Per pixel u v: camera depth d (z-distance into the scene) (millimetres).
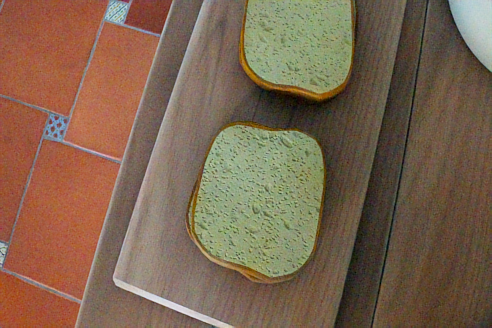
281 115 516
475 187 527
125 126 1471
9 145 1444
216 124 511
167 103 533
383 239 511
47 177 1429
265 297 477
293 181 474
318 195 473
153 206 491
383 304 497
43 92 1484
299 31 509
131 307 487
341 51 506
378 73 531
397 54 556
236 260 456
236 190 471
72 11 1545
